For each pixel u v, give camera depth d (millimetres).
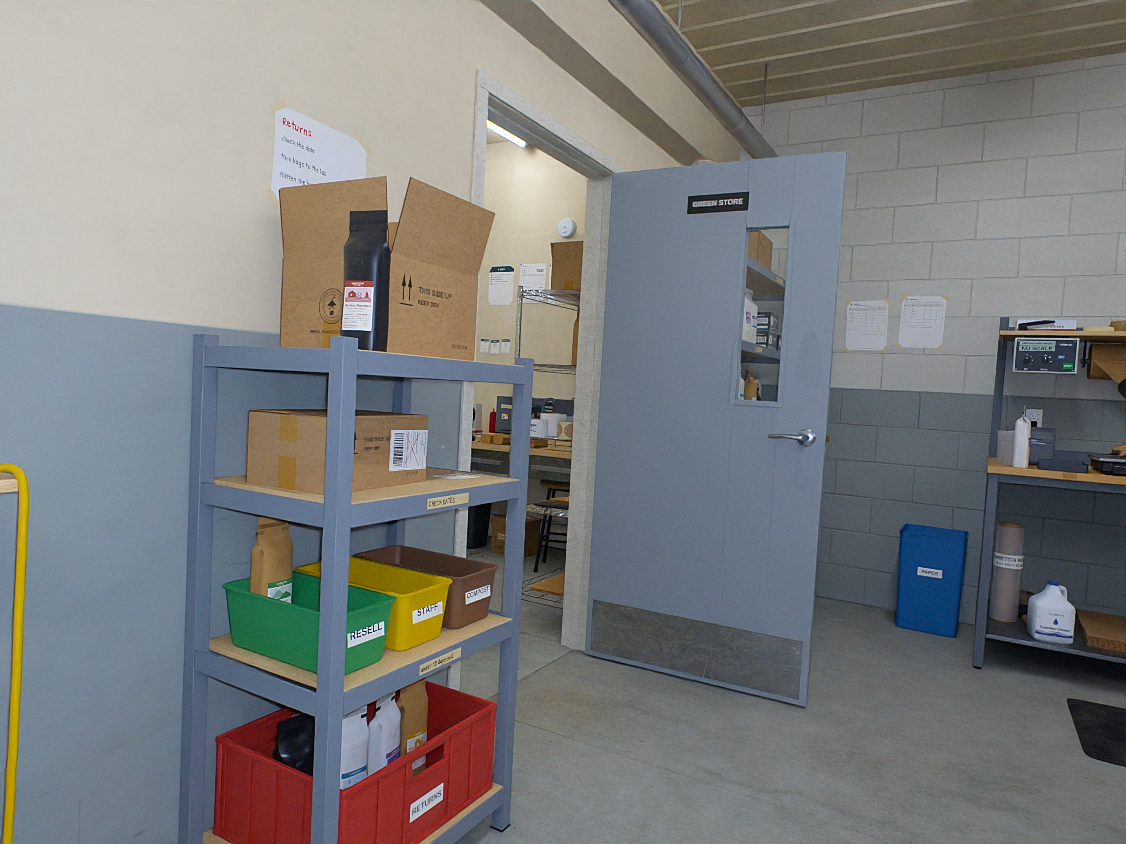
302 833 1461
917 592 3739
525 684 2806
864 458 4175
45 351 1281
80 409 1337
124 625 1435
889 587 4120
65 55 1275
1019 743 2535
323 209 1528
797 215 2700
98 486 1374
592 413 3160
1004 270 3822
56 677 1335
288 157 1681
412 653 1569
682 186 2903
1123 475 3045
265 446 1492
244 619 1524
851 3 3262
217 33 1514
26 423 1264
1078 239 3663
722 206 2826
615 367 3051
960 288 3924
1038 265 3748
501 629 1800
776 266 4405
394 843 1542
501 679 1863
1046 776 2313
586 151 2844
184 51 1456
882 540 4134
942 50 3629
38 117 1246
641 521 3009
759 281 3866
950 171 3939
